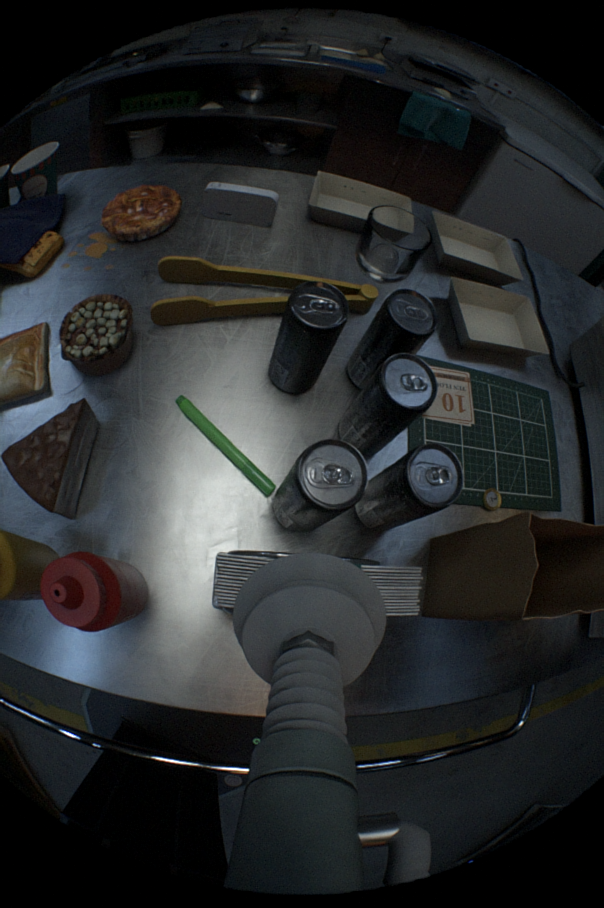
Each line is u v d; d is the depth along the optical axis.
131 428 0.409
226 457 0.420
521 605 0.262
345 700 0.369
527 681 0.405
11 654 0.305
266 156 1.678
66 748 0.916
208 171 0.547
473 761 1.170
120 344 0.383
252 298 0.445
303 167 1.690
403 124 1.195
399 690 0.381
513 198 1.510
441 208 1.704
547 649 0.423
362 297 0.474
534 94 1.020
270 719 0.066
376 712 0.369
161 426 0.416
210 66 1.260
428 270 0.556
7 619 0.318
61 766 0.868
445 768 1.149
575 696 1.321
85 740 0.330
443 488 0.318
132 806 0.416
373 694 0.375
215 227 0.508
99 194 0.498
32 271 0.426
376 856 0.927
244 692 0.354
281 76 1.395
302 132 1.824
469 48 0.806
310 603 0.102
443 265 0.564
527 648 0.419
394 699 0.377
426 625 0.407
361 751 1.140
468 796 1.101
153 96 1.126
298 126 1.795
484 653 0.408
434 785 1.115
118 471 0.394
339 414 0.458
